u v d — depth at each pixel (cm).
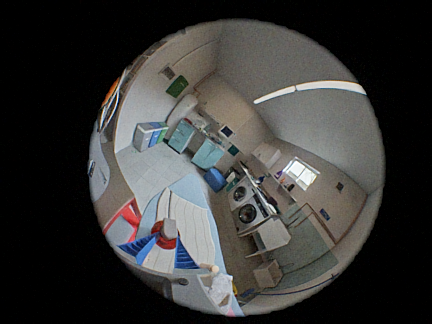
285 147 233.2
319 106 47.3
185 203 32.5
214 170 220.3
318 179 110.8
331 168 89.8
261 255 98.0
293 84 52.5
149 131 71.6
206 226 31.0
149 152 94.9
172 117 132.6
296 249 63.6
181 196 33.8
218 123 205.4
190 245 17.1
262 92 122.6
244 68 72.8
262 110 198.2
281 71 43.0
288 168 200.3
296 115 109.4
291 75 39.3
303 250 52.0
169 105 105.4
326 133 68.7
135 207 12.5
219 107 197.5
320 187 99.8
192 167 199.8
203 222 31.9
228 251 80.6
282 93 83.4
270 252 92.5
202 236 24.6
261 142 297.3
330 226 41.8
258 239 133.6
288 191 145.7
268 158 226.0
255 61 45.4
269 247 72.5
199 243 20.5
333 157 78.2
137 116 37.7
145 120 63.6
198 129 168.8
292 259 51.6
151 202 17.2
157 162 105.0
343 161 52.7
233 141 269.3
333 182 76.5
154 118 87.4
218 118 216.3
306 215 96.4
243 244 110.8
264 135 284.7
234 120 232.1
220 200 189.1
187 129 156.9
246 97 186.0
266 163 226.3
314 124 83.6
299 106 83.5
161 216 17.4
